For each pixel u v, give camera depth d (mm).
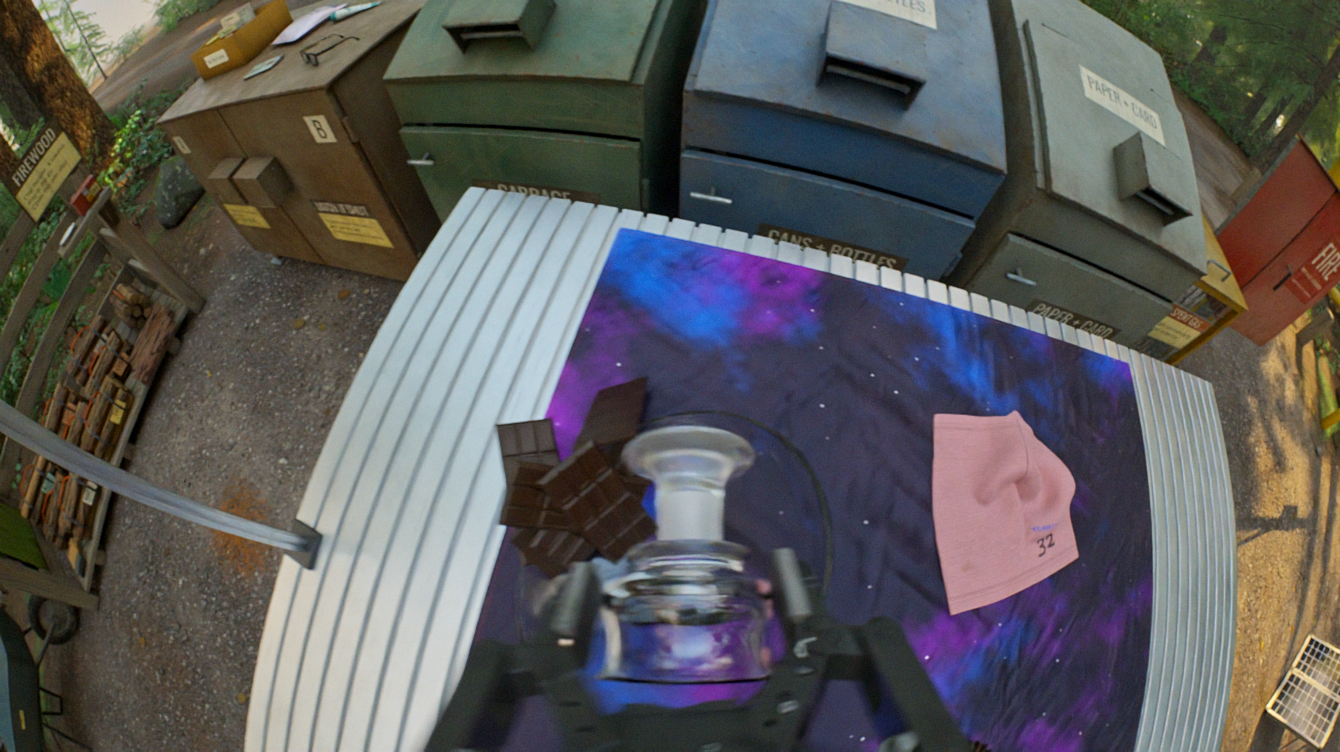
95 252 1081
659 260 753
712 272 745
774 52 717
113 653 623
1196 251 632
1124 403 654
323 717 373
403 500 547
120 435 1052
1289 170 532
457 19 660
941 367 677
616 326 689
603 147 866
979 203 776
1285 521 1070
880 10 718
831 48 611
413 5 932
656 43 758
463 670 106
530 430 542
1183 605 446
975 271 932
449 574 504
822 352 682
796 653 110
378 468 562
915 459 603
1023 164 744
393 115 1000
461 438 606
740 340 686
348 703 401
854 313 719
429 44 767
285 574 466
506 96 812
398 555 508
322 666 412
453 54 758
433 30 772
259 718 341
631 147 855
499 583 505
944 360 684
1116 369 691
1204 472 574
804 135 771
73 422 861
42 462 634
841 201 852
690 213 980
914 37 608
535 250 757
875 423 629
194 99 836
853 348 687
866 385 658
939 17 712
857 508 570
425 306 696
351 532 513
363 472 557
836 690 453
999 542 535
